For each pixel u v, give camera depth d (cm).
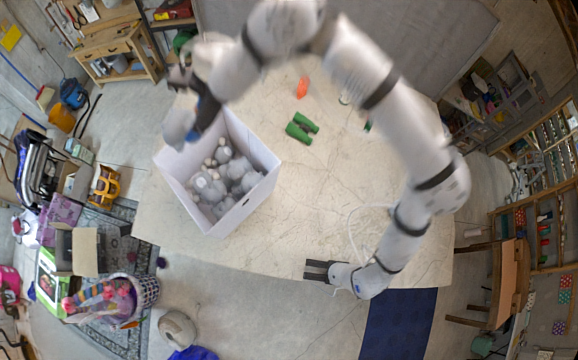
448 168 18.2
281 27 18.3
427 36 73.0
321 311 145.7
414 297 140.2
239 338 140.6
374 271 50.3
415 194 30.4
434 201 21.6
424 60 88.7
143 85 215.3
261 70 24.7
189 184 91.5
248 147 81.0
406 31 78.0
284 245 87.2
